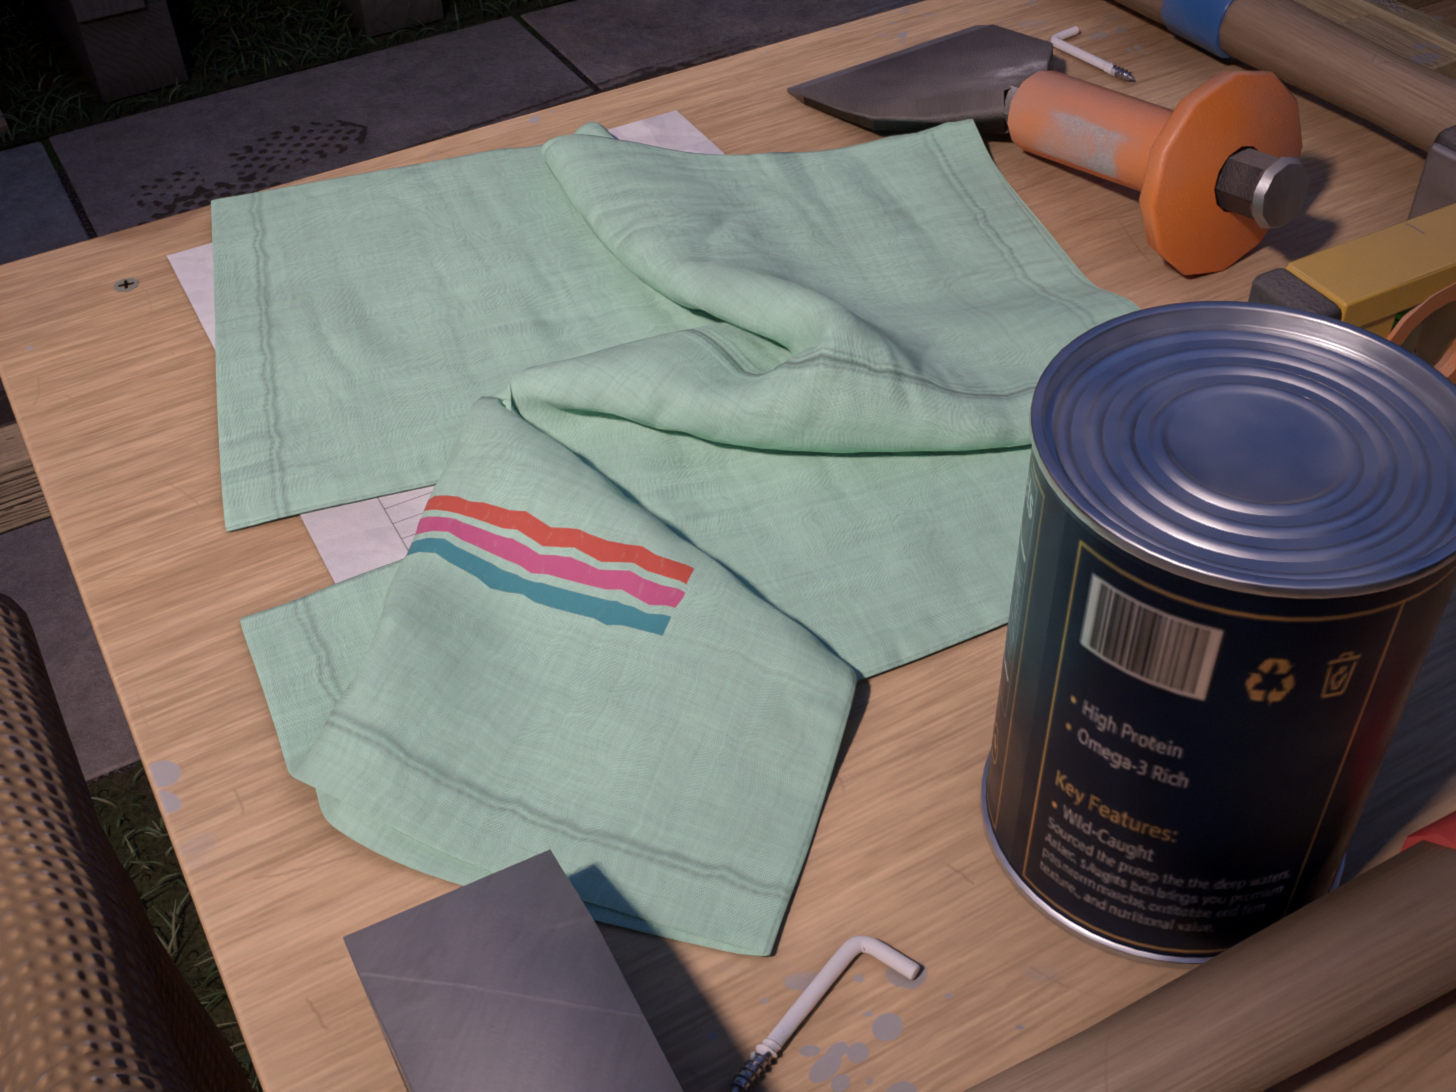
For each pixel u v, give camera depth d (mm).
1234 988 305
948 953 349
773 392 453
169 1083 397
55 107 1721
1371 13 928
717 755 383
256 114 1745
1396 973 310
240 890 367
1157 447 295
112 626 432
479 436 451
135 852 1015
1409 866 326
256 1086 879
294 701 406
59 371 520
